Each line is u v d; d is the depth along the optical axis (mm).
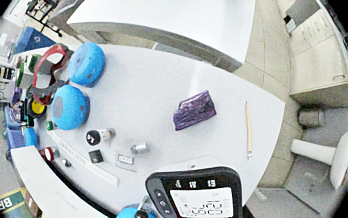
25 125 136
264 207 490
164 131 162
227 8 142
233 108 151
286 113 856
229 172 89
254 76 916
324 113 426
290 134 840
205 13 147
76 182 184
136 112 167
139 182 165
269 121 143
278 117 140
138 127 166
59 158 191
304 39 470
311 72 475
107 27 200
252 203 567
